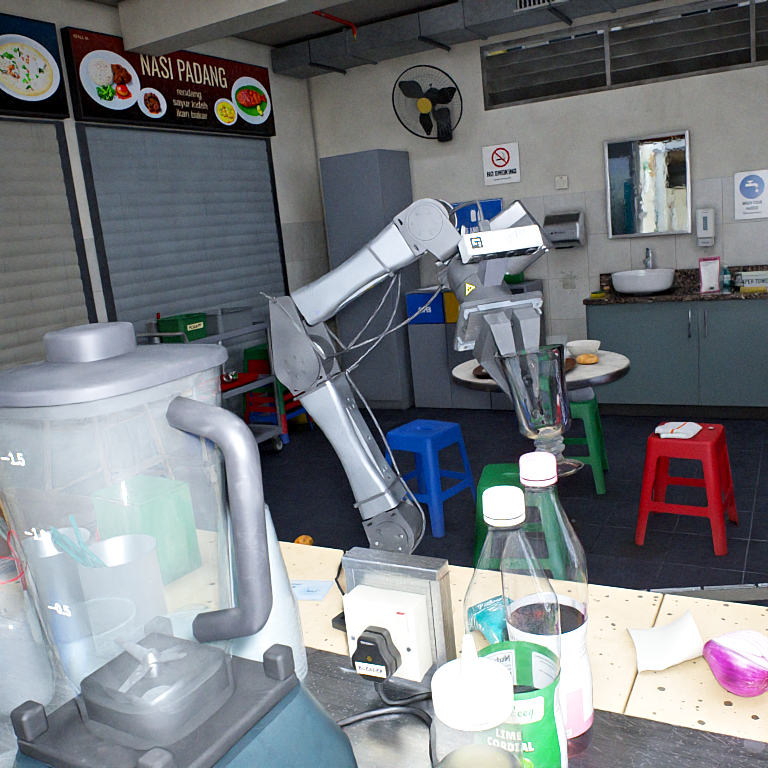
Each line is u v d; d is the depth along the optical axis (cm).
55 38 386.1
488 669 54.6
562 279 540.4
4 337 372.0
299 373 97.6
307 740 52.5
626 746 69.9
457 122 526.6
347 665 87.9
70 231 405.2
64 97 392.2
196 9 396.2
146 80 442.2
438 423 353.5
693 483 321.7
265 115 542.3
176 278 476.7
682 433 293.3
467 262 82.6
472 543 324.2
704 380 462.9
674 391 473.3
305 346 96.5
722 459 311.3
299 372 97.6
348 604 80.3
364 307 566.8
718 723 74.4
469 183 556.5
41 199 388.9
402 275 568.2
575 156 515.4
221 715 49.6
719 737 69.6
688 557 290.0
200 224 494.6
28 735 48.4
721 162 472.9
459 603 104.3
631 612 97.1
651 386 479.5
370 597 80.2
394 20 505.3
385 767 70.6
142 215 450.4
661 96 480.3
